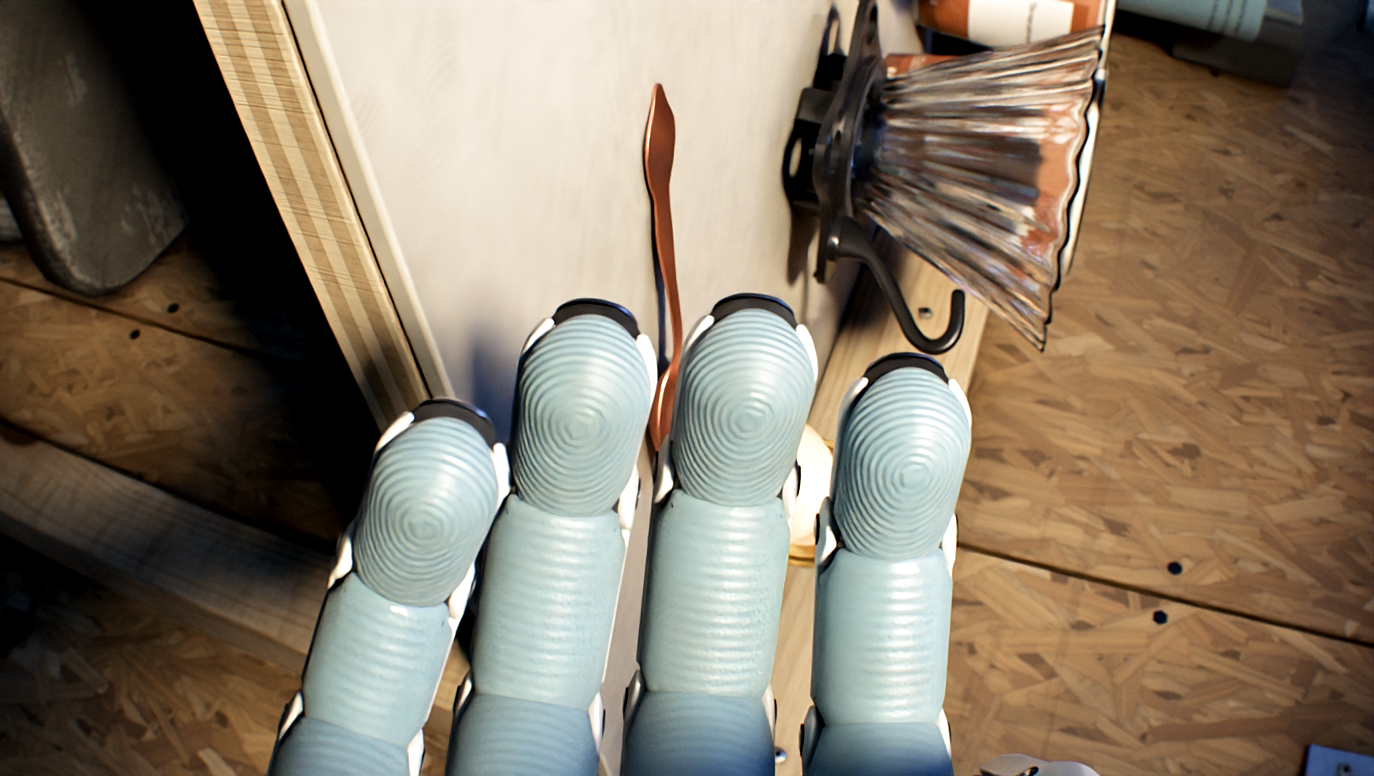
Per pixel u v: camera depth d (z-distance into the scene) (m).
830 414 0.561
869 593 0.125
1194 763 0.458
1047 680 0.490
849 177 0.408
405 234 0.182
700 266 0.339
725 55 0.314
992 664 0.498
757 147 0.367
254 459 0.597
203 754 0.495
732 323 0.116
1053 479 0.552
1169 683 0.482
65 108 0.417
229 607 0.463
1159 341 0.597
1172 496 0.540
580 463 0.113
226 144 0.525
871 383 0.124
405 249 0.183
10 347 0.666
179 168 0.498
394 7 0.161
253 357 0.640
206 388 0.629
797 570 0.512
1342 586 0.499
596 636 0.124
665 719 0.128
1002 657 0.499
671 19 0.269
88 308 0.679
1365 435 0.549
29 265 0.712
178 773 0.490
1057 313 0.614
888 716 0.126
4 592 0.555
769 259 0.417
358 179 0.170
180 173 0.499
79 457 0.518
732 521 0.127
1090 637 0.500
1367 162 0.673
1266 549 0.516
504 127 0.205
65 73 0.411
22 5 0.377
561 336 0.109
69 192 0.432
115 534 0.489
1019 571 0.524
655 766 0.123
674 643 0.130
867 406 0.116
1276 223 0.644
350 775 0.105
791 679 0.481
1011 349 0.601
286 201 0.181
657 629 0.131
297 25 0.147
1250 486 0.538
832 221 0.412
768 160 0.384
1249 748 0.458
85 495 0.504
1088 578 0.523
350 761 0.106
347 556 0.110
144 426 0.617
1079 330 0.606
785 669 0.484
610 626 0.126
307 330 0.649
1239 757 0.456
